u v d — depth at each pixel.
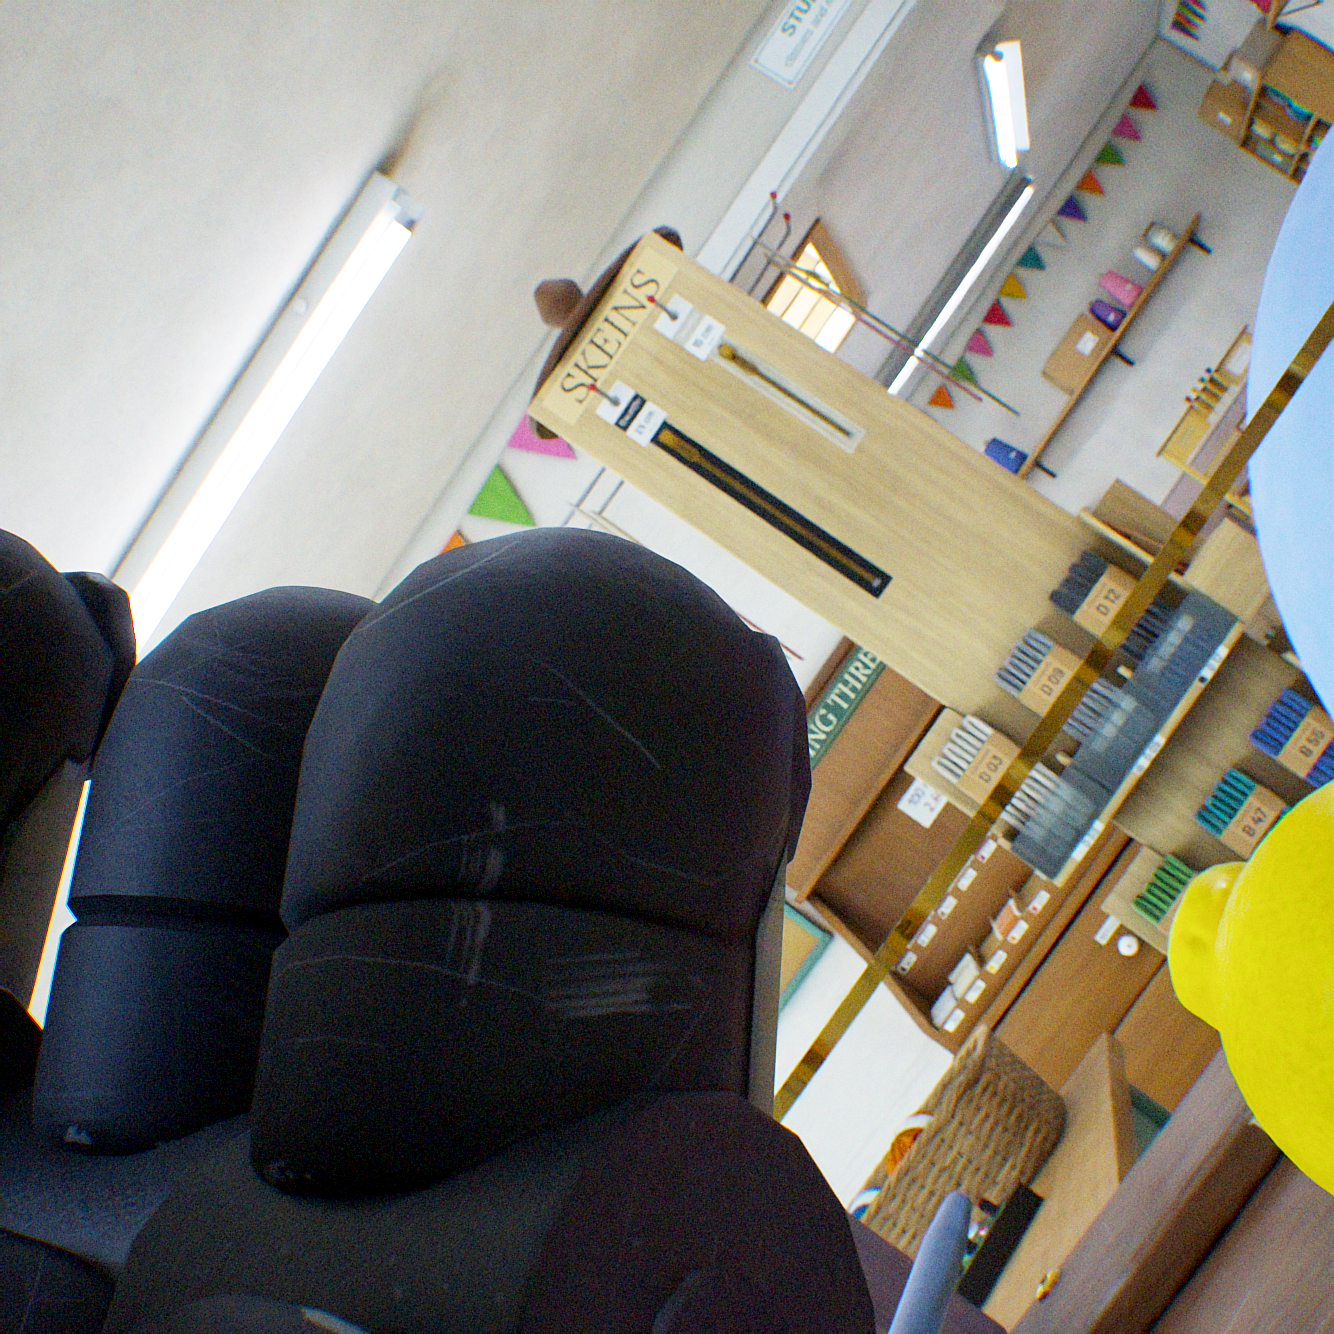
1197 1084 0.540
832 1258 0.089
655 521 4.221
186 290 2.801
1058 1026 3.600
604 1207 0.078
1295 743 1.871
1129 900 1.917
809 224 6.381
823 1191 0.090
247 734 0.113
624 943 0.085
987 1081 2.217
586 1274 0.076
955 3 6.254
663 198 4.227
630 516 4.232
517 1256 0.075
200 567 3.432
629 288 2.022
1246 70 8.929
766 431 1.994
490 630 0.091
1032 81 8.075
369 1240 0.080
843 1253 0.090
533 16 3.227
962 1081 2.200
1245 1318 0.406
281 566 3.755
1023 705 1.943
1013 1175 2.190
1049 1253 1.800
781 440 1.991
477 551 0.096
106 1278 0.102
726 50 4.124
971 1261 1.978
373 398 3.642
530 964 0.084
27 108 2.226
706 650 0.093
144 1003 0.109
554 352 2.022
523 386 4.280
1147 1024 3.570
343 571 4.064
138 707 0.117
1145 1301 0.471
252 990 0.109
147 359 2.826
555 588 0.092
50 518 2.862
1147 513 2.137
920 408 10.302
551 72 3.428
